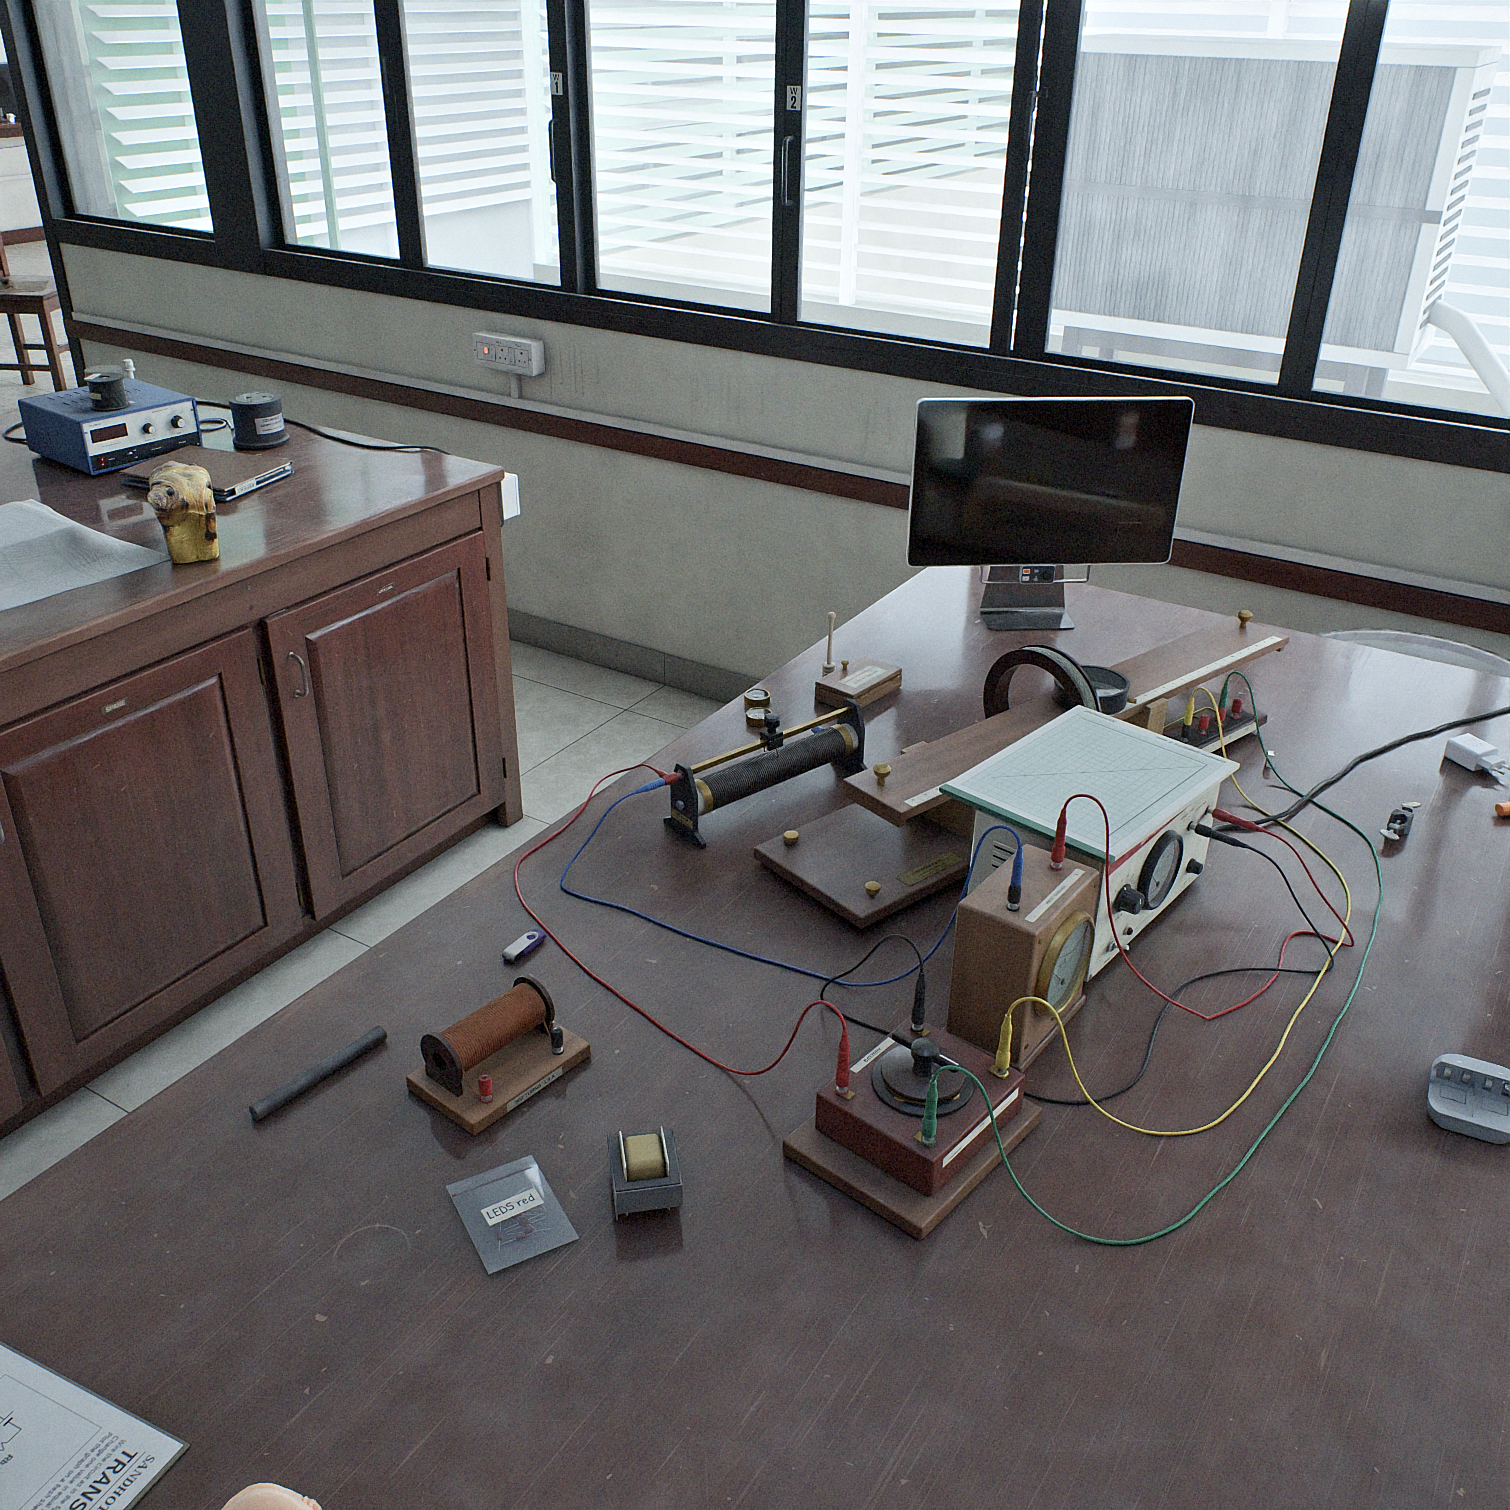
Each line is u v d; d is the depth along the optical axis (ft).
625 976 4.995
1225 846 5.797
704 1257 3.906
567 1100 4.442
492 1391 3.528
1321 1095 4.506
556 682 13.729
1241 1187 4.158
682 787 5.696
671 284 16.096
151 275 15.347
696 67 15.003
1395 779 6.304
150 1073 8.807
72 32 15.335
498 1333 3.679
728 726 6.666
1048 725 5.489
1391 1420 3.490
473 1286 3.809
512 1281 3.826
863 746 6.227
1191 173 10.329
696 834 5.735
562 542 13.709
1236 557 10.209
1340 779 6.297
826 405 11.548
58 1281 3.806
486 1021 4.438
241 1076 4.519
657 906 5.372
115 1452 3.361
